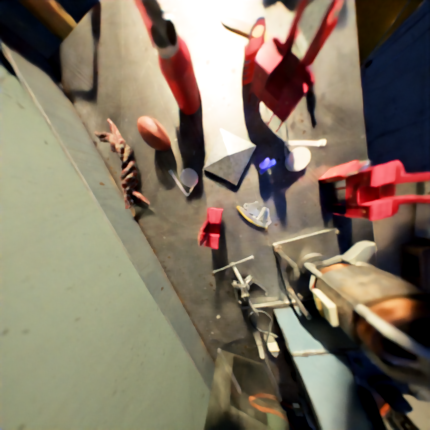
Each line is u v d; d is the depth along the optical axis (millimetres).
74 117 255
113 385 190
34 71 214
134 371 223
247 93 210
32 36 252
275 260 291
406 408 176
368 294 137
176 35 132
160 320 312
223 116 225
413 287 131
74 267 194
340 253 253
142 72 225
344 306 149
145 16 139
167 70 160
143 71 224
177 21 198
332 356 201
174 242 321
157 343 283
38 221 175
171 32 131
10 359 125
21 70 197
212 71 209
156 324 298
